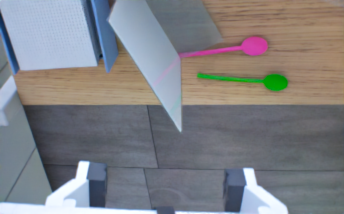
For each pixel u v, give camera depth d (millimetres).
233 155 1725
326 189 1742
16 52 517
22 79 593
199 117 1659
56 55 509
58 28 492
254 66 531
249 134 1664
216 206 1876
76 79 580
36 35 500
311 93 537
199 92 561
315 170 1702
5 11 490
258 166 1734
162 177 1838
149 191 1890
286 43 510
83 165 263
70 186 247
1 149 1508
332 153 1650
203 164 1770
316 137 1625
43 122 1788
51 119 1773
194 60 539
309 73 524
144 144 1764
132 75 563
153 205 1930
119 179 1882
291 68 525
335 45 501
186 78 554
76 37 494
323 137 1620
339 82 524
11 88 609
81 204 253
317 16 487
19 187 1612
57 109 1743
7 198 1537
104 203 261
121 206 1964
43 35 499
